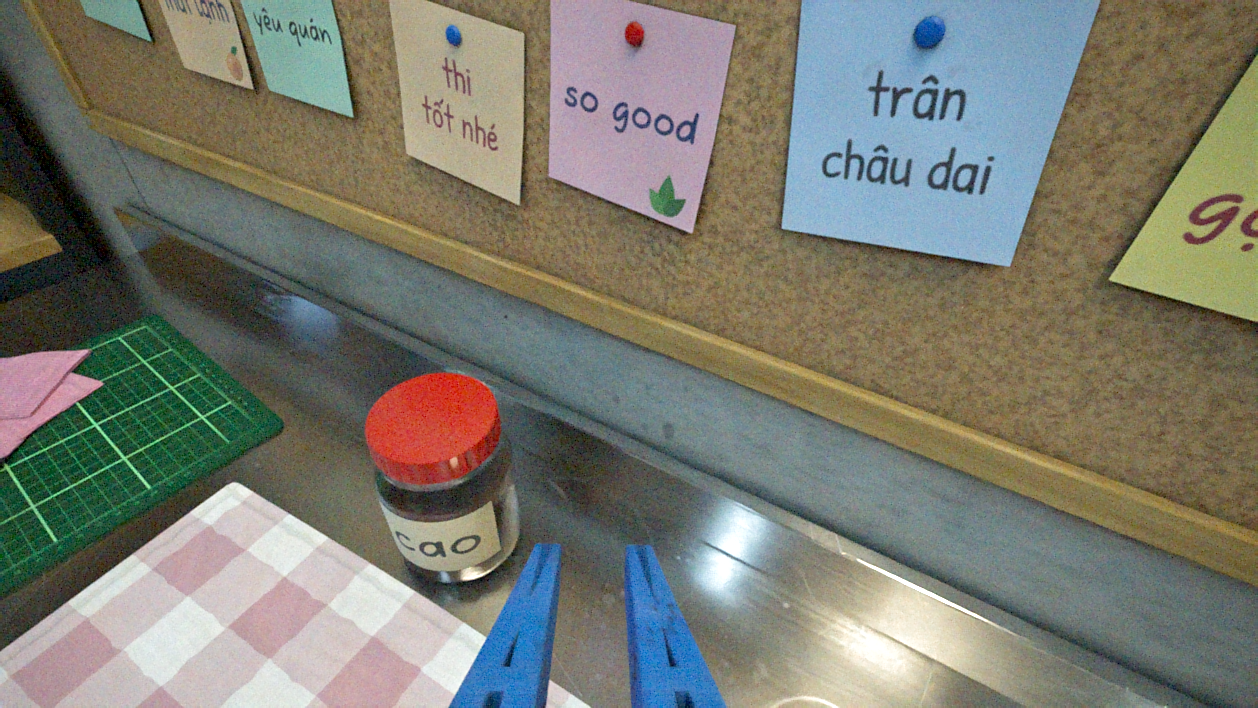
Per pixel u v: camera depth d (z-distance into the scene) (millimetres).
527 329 362
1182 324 175
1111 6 146
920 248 198
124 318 517
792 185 211
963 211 186
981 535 270
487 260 318
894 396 240
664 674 60
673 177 234
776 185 217
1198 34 141
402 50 272
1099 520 218
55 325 506
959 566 287
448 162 294
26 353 477
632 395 344
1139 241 168
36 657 298
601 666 304
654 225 255
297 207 390
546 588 77
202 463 394
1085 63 155
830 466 295
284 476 391
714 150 222
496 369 404
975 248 189
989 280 197
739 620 326
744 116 209
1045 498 224
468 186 301
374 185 342
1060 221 177
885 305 220
